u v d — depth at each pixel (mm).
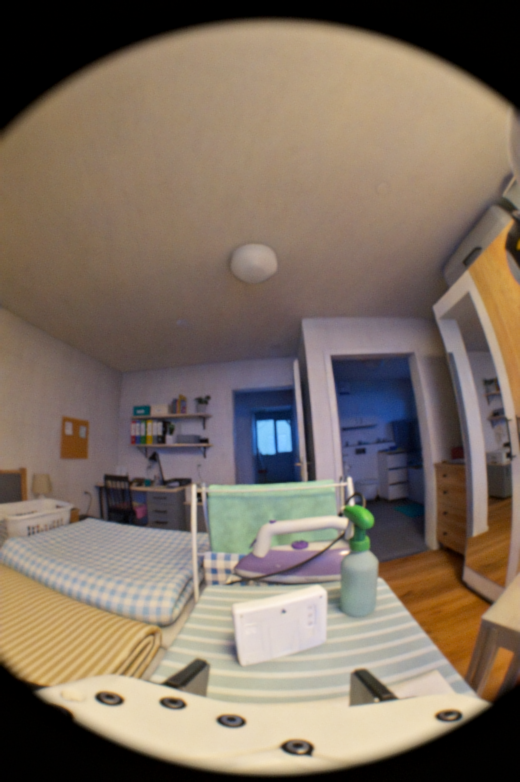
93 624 391
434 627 767
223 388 3198
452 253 1251
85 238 996
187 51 252
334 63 319
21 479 1391
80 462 2295
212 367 3275
